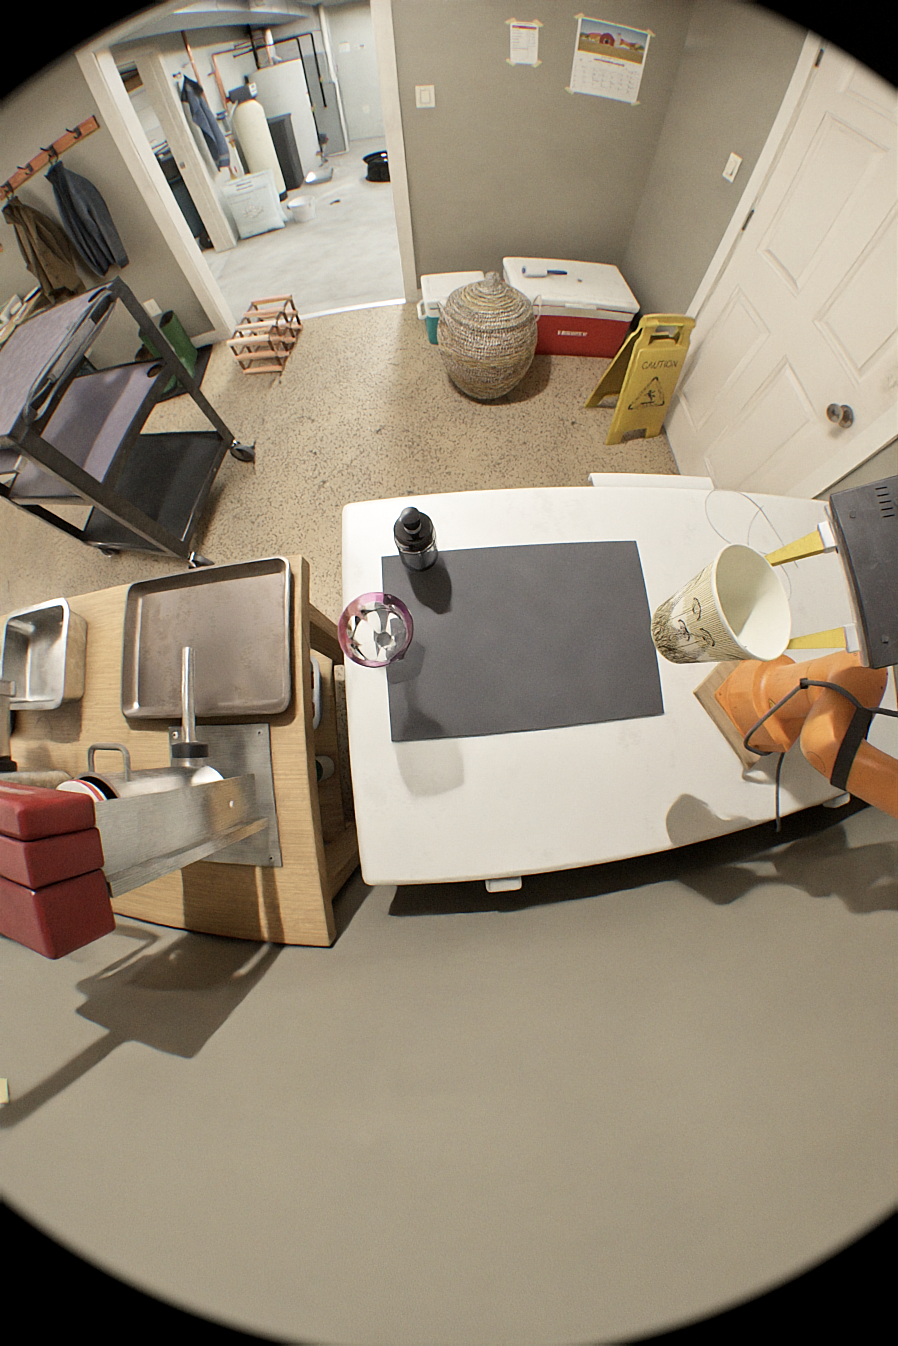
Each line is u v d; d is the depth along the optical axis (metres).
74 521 1.677
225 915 0.557
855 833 0.598
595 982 0.418
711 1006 0.307
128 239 0.988
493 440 1.686
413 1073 0.283
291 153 1.857
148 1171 0.086
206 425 1.740
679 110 0.558
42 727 0.608
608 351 1.727
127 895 0.557
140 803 0.330
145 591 0.646
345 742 1.488
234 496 1.662
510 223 1.385
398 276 1.912
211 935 0.560
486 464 1.666
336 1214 0.102
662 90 0.504
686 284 1.165
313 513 1.638
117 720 0.611
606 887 0.723
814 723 0.375
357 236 2.025
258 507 1.649
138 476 1.485
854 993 0.215
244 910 0.560
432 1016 0.385
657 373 1.317
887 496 0.207
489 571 0.673
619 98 0.609
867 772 0.299
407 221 1.340
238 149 1.566
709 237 0.903
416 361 1.773
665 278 1.281
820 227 0.457
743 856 0.702
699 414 1.394
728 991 0.322
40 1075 0.125
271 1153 0.155
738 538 0.687
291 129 1.665
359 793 0.623
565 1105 0.221
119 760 0.600
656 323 1.096
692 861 0.755
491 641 0.654
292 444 1.700
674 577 0.674
